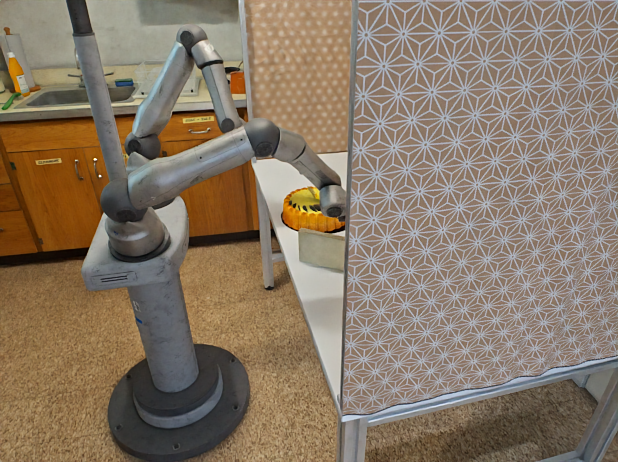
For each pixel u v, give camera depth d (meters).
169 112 1.418
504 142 0.638
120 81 2.589
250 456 1.561
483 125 0.616
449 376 0.881
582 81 0.620
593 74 0.620
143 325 1.471
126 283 1.183
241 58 2.804
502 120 0.619
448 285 0.752
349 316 0.734
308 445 1.598
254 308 2.263
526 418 1.692
